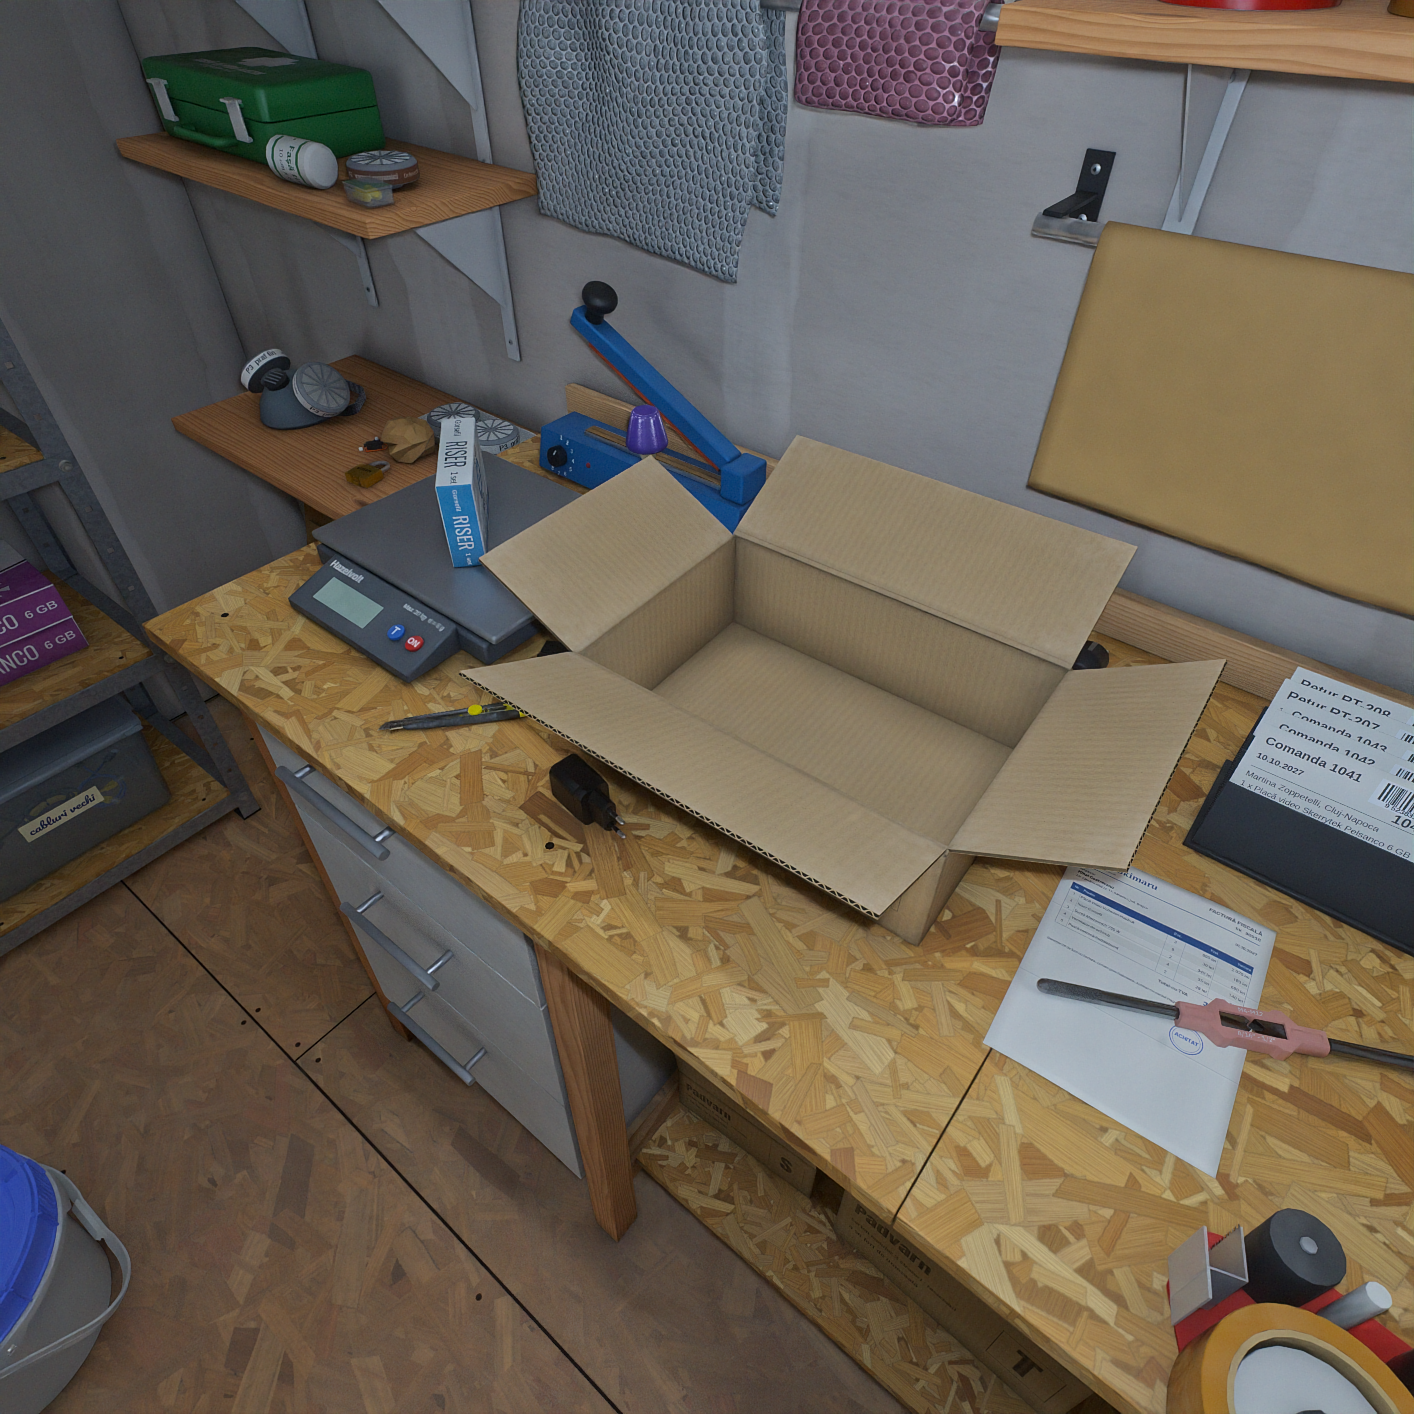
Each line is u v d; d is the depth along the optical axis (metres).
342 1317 1.254
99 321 1.654
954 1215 0.532
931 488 0.821
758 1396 1.193
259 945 1.677
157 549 1.910
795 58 0.852
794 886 0.702
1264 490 0.710
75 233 1.573
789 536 0.846
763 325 1.032
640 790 0.773
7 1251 1.101
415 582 0.917
